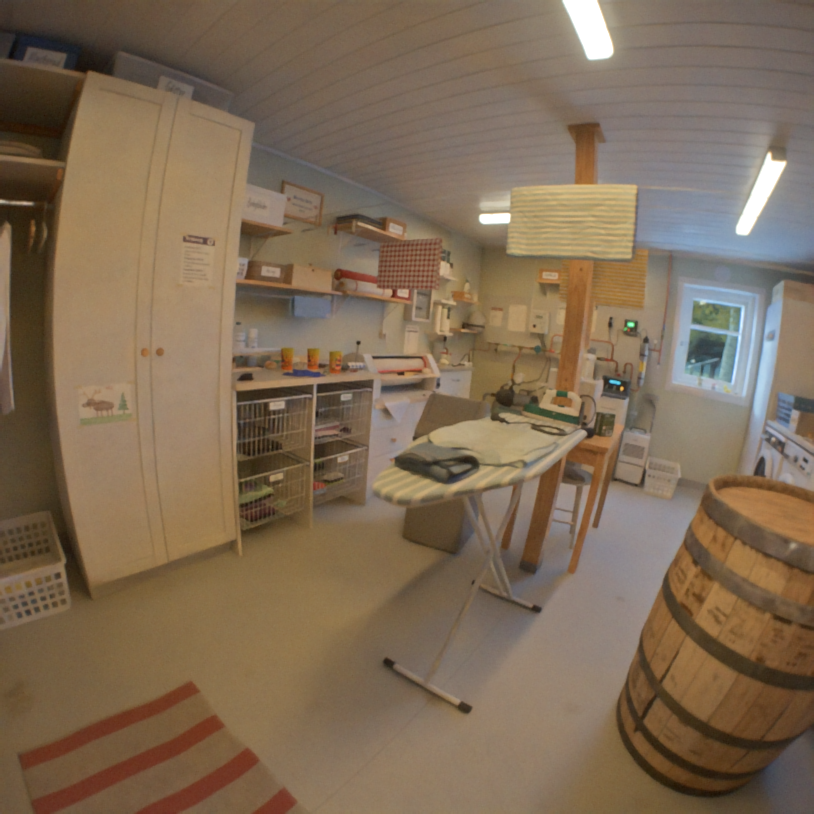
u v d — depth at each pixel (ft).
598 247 3.993
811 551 1.818
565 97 4.273
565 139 5.481
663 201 6.944
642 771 2.662
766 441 7.708
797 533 2.223
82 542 4.046
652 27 2.489
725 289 9.633
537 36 3.155
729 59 2.459
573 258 4.211
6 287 2.953
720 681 2.168
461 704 3.664
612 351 11.905
